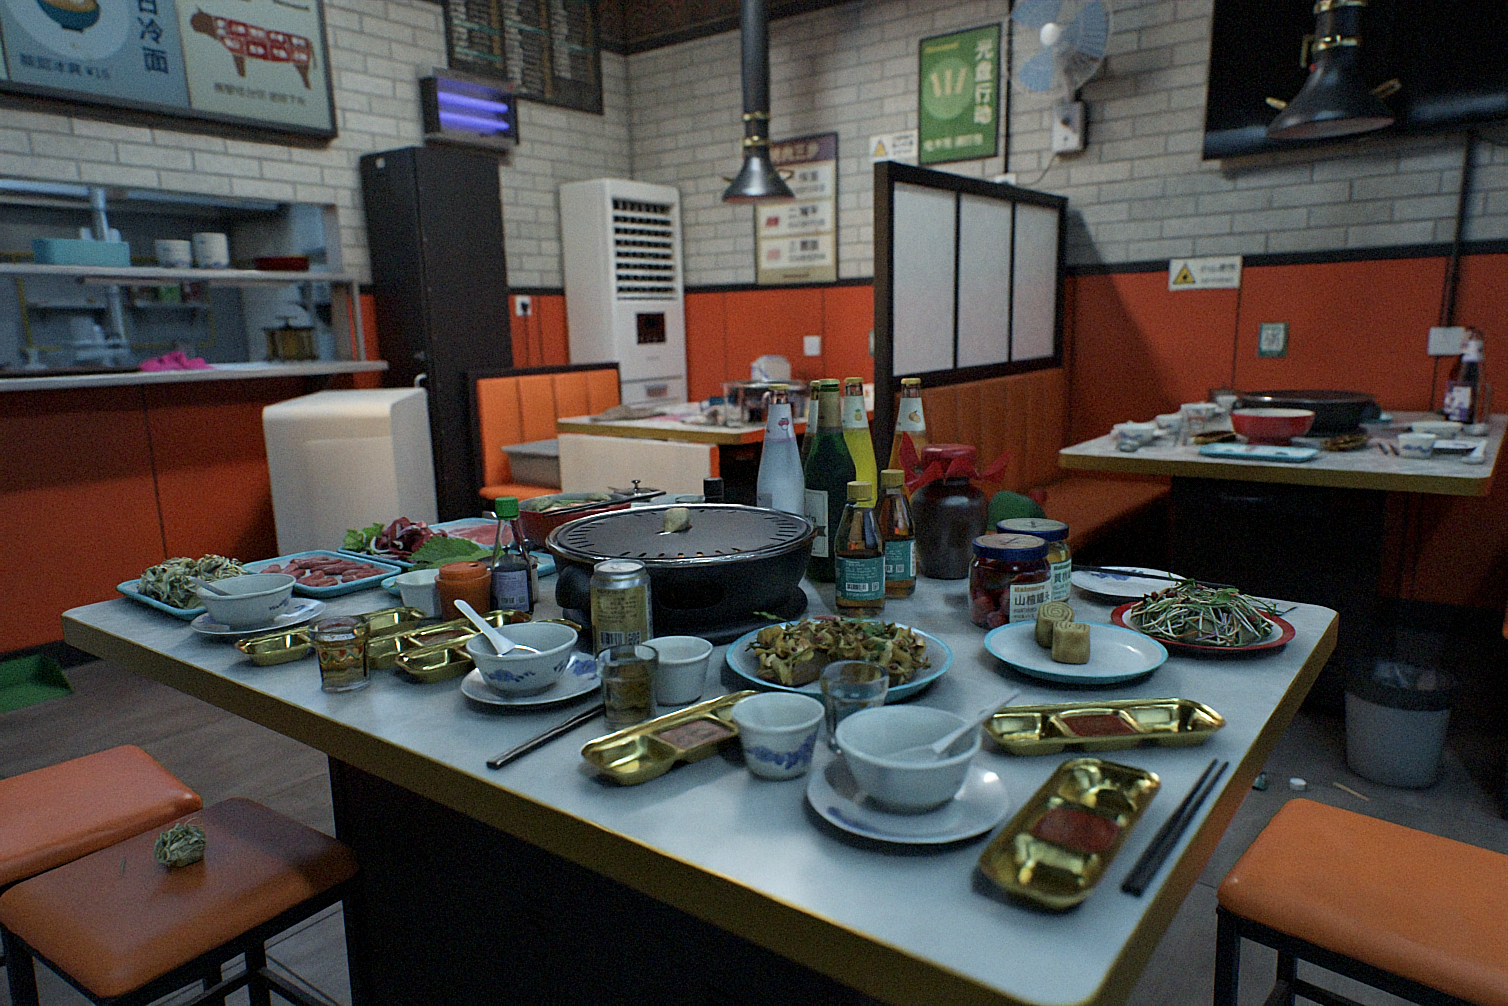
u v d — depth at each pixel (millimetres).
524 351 4862
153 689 3232
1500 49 3083
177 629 1294
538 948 1207
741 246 4968
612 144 5193
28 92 3172
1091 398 4046
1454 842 1309
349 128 4063
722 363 5163
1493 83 3104
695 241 5139
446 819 1283
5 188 5958
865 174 4492
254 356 8014
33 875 1392
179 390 3648
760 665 1028
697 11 4896
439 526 1817
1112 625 1135
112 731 2907
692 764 862
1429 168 3283
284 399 3952
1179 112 3688
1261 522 2758
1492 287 3237
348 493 3222
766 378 4532
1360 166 3390
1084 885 641
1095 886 630
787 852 718
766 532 1271
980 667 1079
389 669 1121
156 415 3597
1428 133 3214
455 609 1241
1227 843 2150
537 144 4811
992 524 3080
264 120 3731
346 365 3885
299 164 3919
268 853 1337
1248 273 3637
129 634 1279
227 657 1178
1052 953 601
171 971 1173
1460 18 3126
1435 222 3297
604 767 821
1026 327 3781
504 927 1243
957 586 1397
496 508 1270
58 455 3376
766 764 819
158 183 3540
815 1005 949
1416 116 3224
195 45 3528
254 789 2514
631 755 874
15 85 3145
